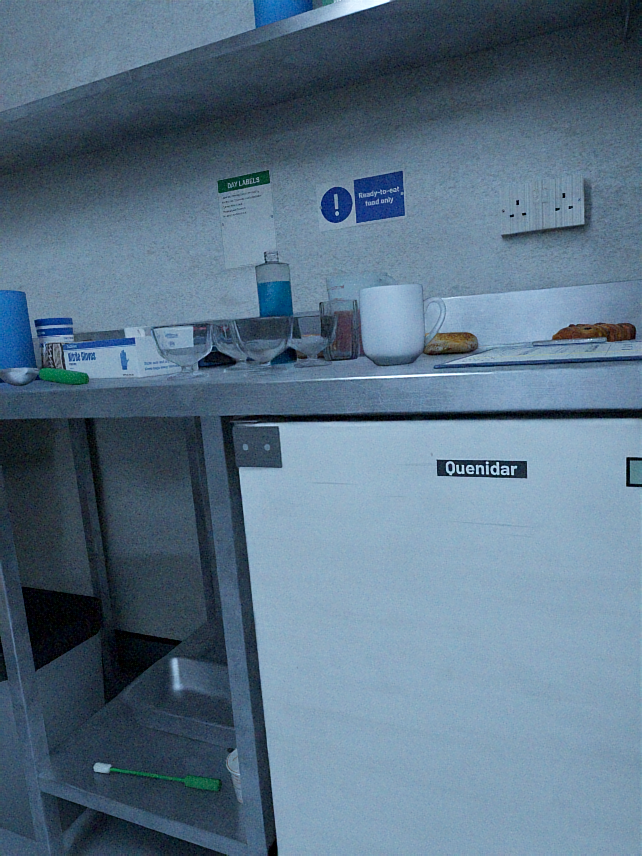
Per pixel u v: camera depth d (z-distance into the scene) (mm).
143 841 1138
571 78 1054
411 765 690
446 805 680
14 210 1639
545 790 628
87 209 1537
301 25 972
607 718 589
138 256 1498
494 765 647
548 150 1088
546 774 625
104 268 1548
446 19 977
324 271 1304
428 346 934
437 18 972
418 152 1181
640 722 577
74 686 1182
